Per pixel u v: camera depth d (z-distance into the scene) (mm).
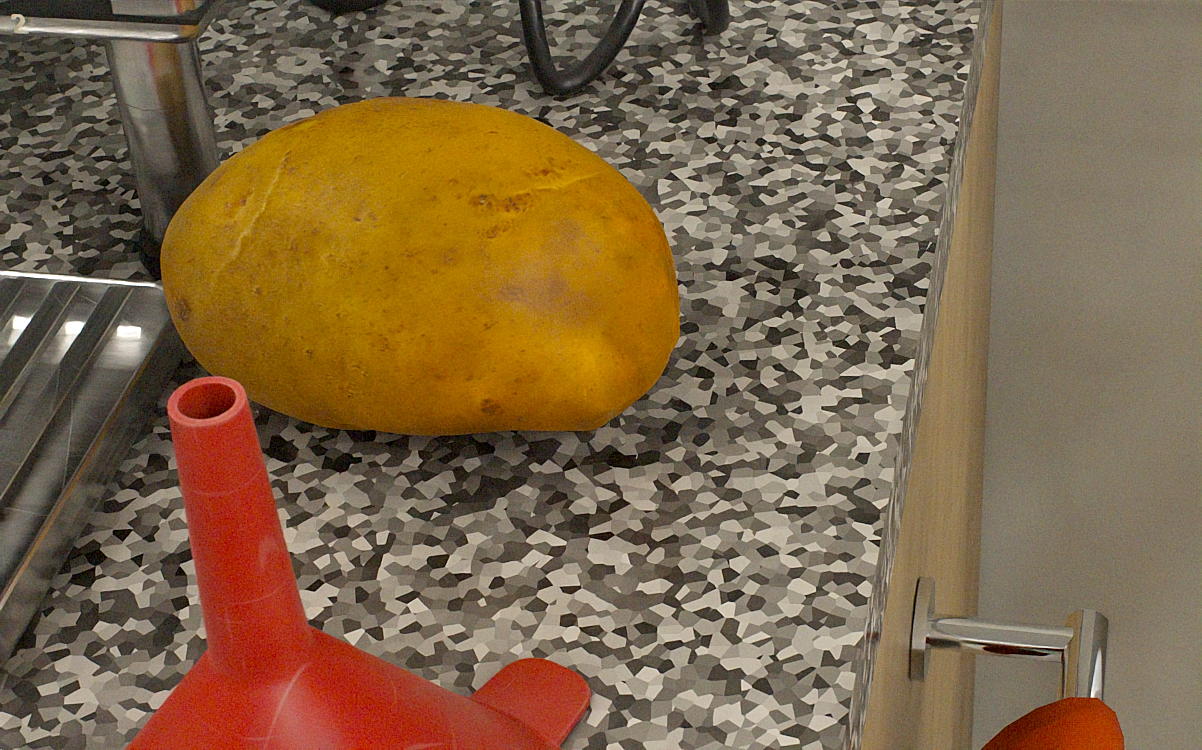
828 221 605
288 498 532
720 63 671
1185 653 987
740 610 494
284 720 383
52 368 573
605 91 663
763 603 495
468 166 503
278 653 380
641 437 541
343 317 504
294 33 701
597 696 477
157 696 485
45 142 661
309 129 519
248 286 513
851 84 657
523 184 503
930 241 595
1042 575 977
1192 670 992
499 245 500
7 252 618
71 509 516
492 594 503
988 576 984
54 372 548
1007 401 925
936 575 696
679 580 502
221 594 372
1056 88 835
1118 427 921
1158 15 809
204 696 387
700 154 634
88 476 523
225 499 360
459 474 535
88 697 486
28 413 536
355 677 394
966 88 655
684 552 509
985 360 869
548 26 694
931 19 682
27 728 480
